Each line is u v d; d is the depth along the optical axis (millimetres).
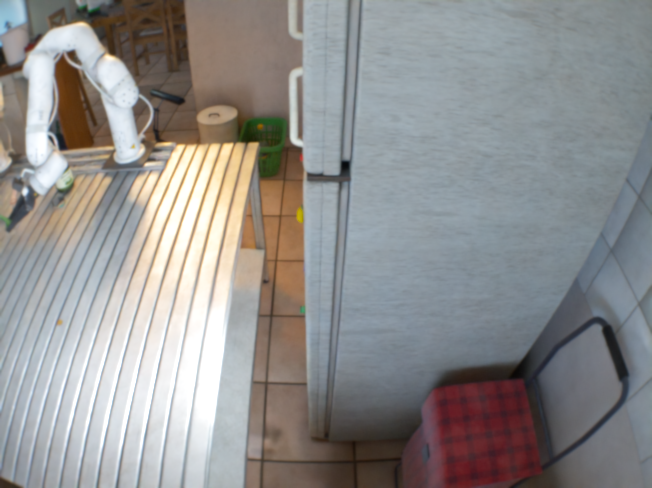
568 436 820
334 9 447
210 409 781
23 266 1035
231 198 1278
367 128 562
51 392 752
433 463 855
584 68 479
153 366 843
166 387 808
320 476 1316
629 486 525
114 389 792
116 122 1280
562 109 529
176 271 1052
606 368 721
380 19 456
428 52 484
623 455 583
